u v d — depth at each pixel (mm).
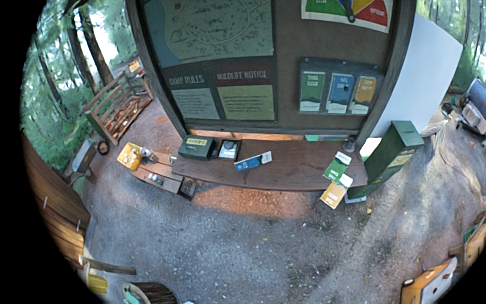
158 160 1343
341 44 534
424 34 429
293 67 637
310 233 1142
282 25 514
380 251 777
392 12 374
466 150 1165
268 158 817
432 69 545
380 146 935
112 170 1539
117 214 981
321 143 918
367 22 442
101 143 1660
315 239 1082
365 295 398
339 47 545
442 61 474
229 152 887
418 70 590
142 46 531
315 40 541
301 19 488
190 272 735
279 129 899
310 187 701
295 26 511
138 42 512
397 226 929
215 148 925
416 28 431
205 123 950
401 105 793
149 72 646
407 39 405
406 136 685
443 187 980
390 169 827
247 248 1047
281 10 471
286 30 527
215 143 952
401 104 788
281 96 752
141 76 2727
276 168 805
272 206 1412
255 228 1225
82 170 933
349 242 979
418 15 375
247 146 933
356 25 464
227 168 811
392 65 510
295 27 514
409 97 736
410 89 694
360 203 1299
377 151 970
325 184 704
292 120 860
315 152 870
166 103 804
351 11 422
